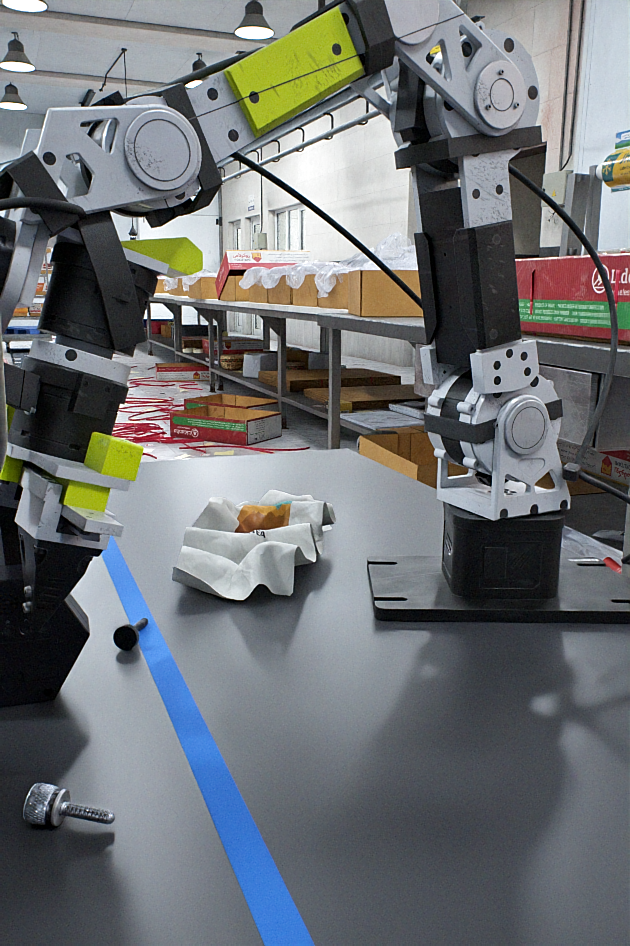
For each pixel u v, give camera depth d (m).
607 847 0.382
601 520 2.704
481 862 0.371
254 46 10.943
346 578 0.724
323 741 0.466
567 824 0.397
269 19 10.103
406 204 9.683
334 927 0.333
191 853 0.375
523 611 0.630
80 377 0.467
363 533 0.856
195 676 0.542
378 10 0.497
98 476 0.445
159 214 0.507
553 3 7.014
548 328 1.819
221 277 5.724
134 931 0.331
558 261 1.770
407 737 0.471
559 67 6.994
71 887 0.354
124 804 0.410
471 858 0.373
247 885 0.355
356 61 0.504
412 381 8.551
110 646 0.587
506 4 7.622
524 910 0.343
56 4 9.667
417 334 2.394
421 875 0.362
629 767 0.444
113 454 0.450
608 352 1.551
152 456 4.729
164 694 0.518
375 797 0.416
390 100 0.593
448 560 0.685
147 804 0.410
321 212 0.660
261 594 0.686
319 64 0.494
